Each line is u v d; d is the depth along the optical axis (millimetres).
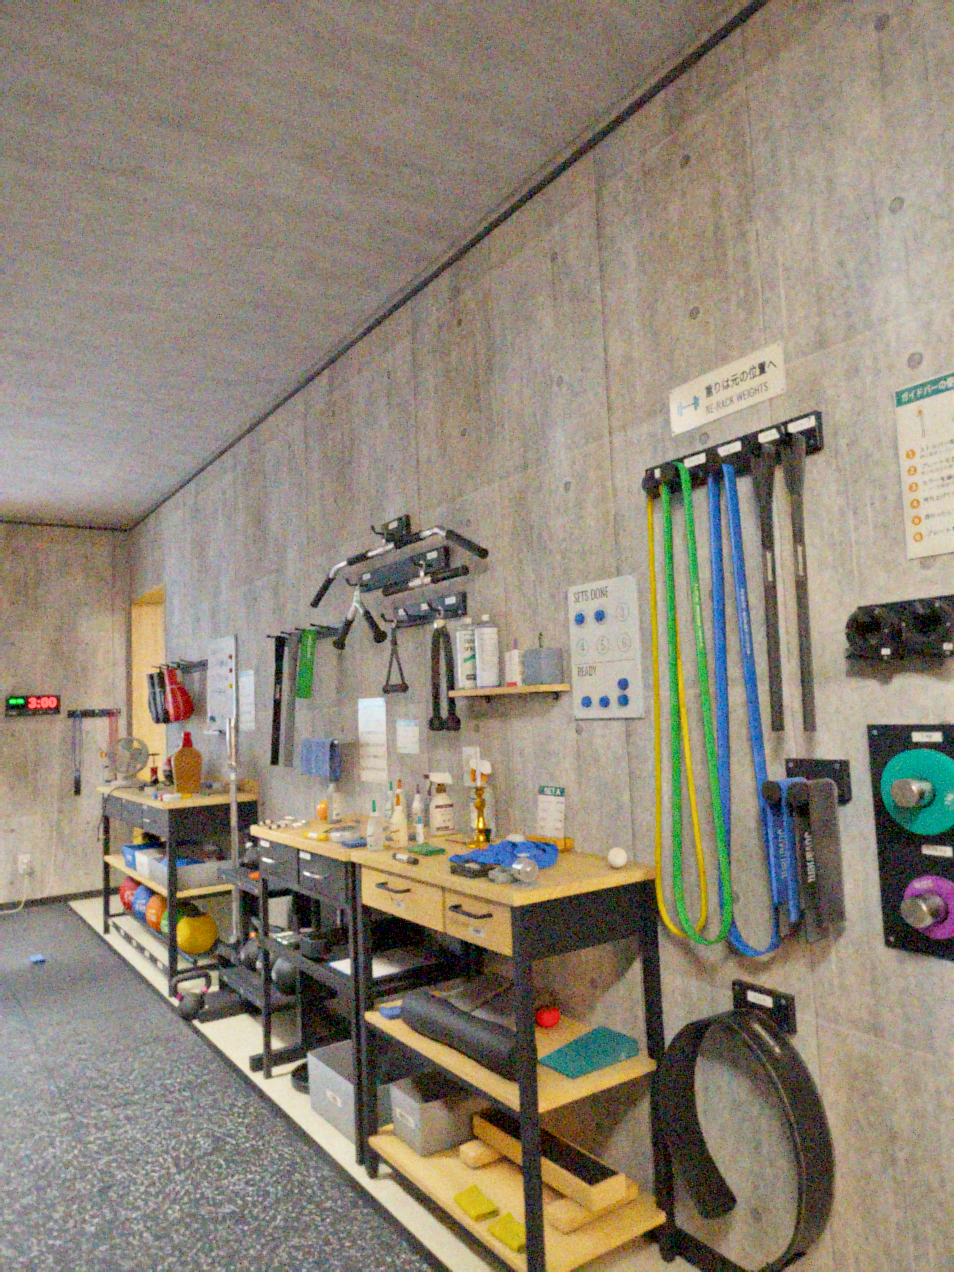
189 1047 3290
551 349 2362
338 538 3475
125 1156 2487
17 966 4499
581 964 2227
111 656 6380
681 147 1980
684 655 1952
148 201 2481
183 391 3932
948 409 1467
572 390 2287
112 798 4945
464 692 2516
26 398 3934
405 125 2205
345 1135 2533
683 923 1818
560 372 2329
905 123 1540
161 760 6428
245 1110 2744
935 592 1485
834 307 1652
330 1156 2436
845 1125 1610
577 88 2098
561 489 2319
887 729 1546
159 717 5148
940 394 1478
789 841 1602
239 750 4422
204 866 4054
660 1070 1945
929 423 1493
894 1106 1533
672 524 1987
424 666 2902
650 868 1983
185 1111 2755
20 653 6052
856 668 1604
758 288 1798
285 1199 2231
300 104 2112
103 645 6357
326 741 3345
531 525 2426
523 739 2443
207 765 4863
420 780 2913
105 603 6392
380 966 2601
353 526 3363
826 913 1550
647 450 2056
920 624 1475
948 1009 1457
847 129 1634
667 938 1983
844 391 1632
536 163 2383
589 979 2201
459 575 2605
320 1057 2775
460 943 2644
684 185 1971
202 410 4185
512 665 2325
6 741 5952
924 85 1512
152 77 2003
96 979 4212
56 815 6078
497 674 2493
